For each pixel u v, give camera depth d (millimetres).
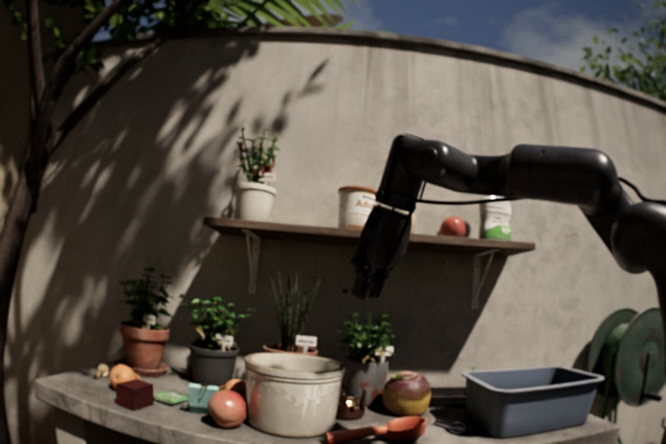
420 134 1280
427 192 1240
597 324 1151
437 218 1224
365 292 706
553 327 1152
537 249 1205
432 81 1323
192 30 1347
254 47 1348
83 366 1105
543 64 1334
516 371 883
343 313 1164
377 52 1345
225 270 1185
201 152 1262
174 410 708
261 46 1349
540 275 1188
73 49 722
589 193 433
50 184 1239
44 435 1032
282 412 668
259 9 1876
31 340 1113
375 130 1281
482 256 1200
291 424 665
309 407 679
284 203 1229
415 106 1301
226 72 1326
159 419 634
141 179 1243
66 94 1320
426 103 1304
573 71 1334
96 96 968
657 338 925
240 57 1339
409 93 1311
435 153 589
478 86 1324
